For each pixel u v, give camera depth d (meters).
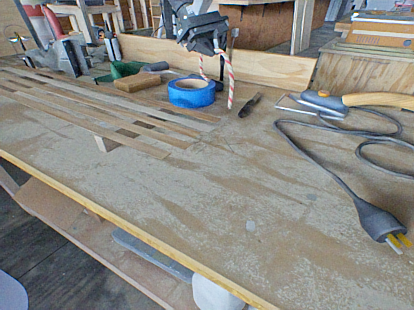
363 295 0.223
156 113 0.457
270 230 0.281
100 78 0.724
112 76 0.738
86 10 3.432
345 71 1.511
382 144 0.441
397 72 1.379
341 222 0.292
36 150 0.411
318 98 0.524
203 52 0.521
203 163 0.386
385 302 0.218
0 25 1.323
